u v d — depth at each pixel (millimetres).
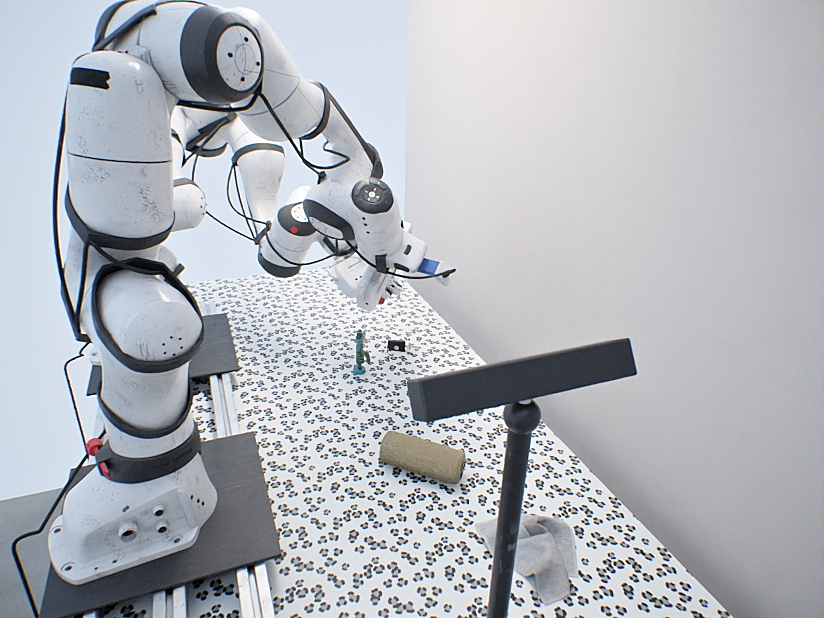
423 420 370
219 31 631
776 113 698
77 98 617
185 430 806
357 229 1006
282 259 1257
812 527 724
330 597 802
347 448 1088
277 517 931
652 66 868
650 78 874
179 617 728
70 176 650
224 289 1745
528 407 410
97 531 768
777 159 704
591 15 979
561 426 1227
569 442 1207
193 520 830
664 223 884
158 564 791
